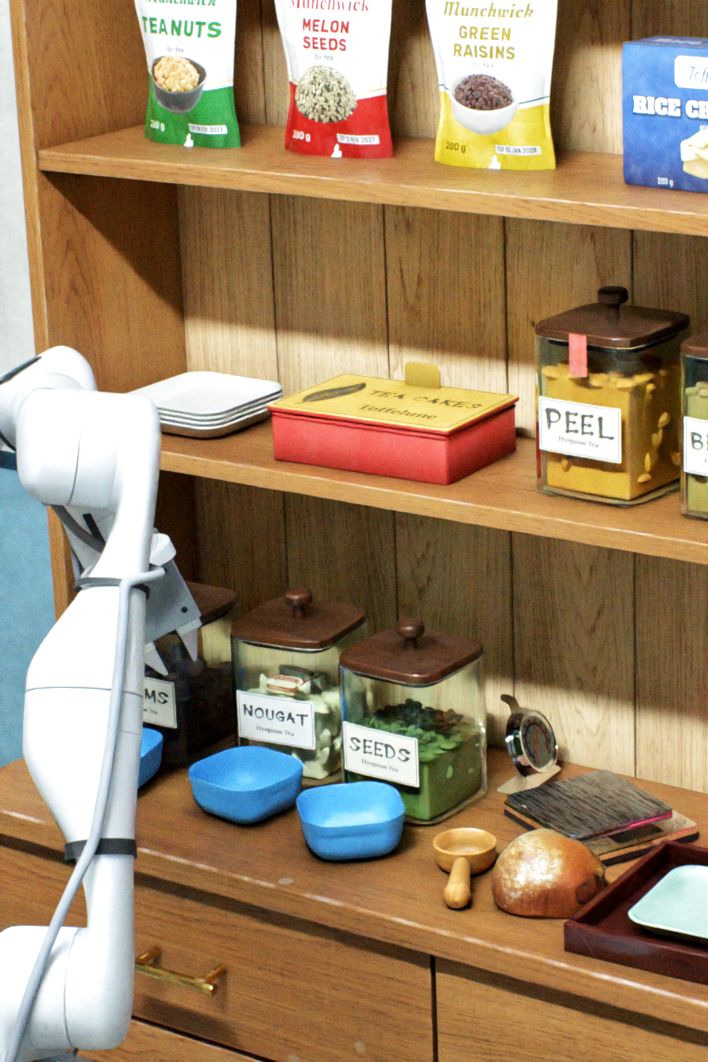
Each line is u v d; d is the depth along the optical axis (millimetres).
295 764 2713
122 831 2089
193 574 3009
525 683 2798
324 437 2625
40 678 2101
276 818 2688
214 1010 2657
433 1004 2495
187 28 2646
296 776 2678
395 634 2709
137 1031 2729
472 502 2512
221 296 2889
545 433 2500
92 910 2064
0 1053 2066
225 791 2648
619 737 2749
